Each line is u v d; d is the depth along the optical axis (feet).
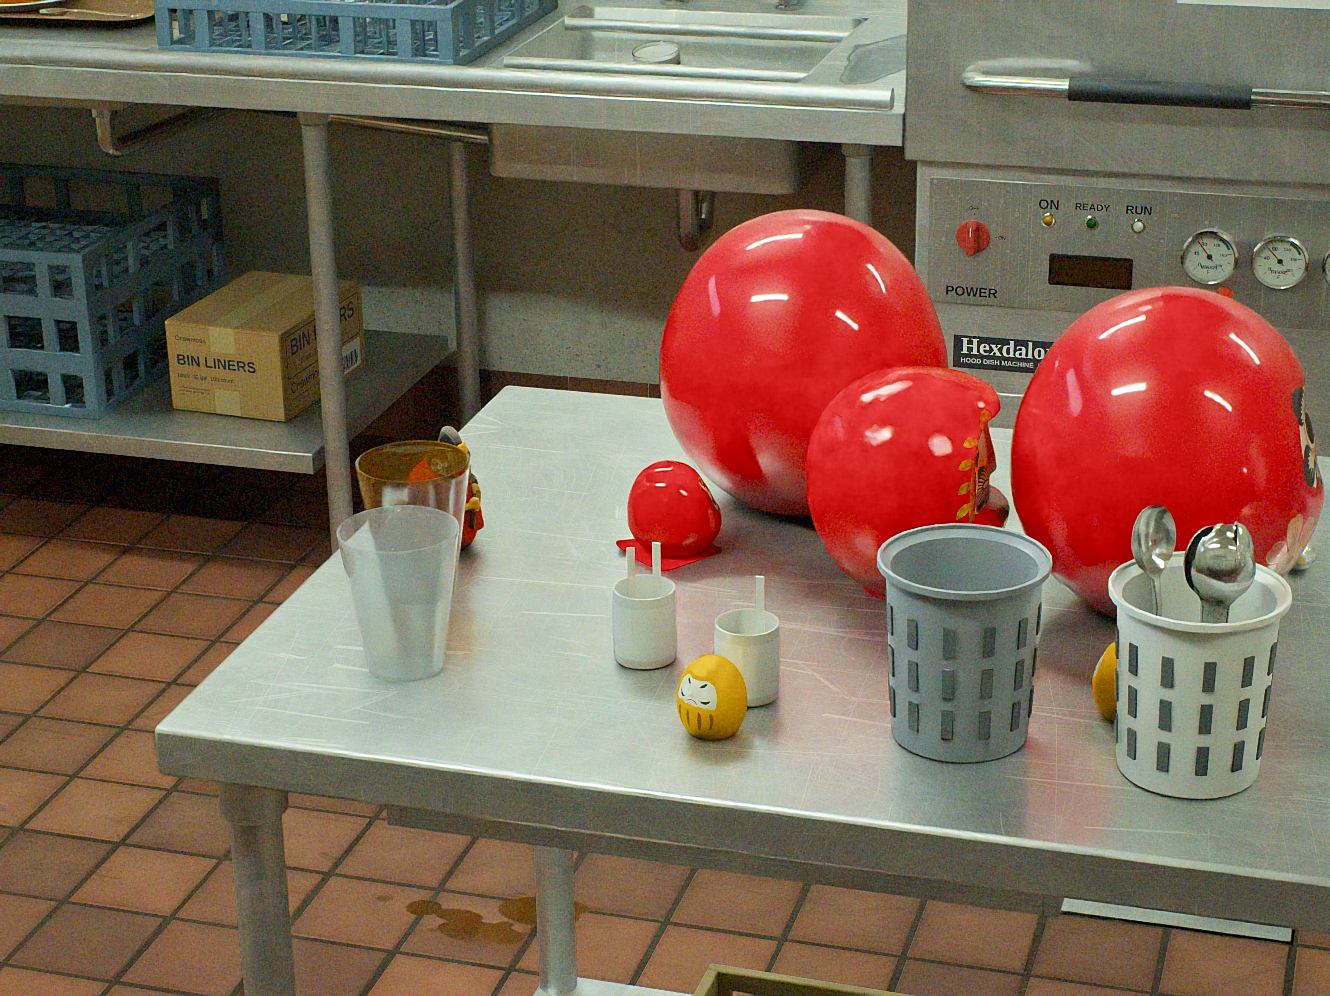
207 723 6.019
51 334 14.030
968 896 6.223
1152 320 6.156
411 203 15.444
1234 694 5.497
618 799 5.705
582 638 6.416
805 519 7.105
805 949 10.490
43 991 10.296
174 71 12.781
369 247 15.636
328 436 13.504
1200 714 5.502
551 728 5.967
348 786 5.905
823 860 5.610
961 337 12.066
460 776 5.805
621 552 6.913
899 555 5.845
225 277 15.431
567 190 15.118
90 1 14.529
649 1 14.317
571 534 7.034
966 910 10.749
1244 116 11.238
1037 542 5.813
